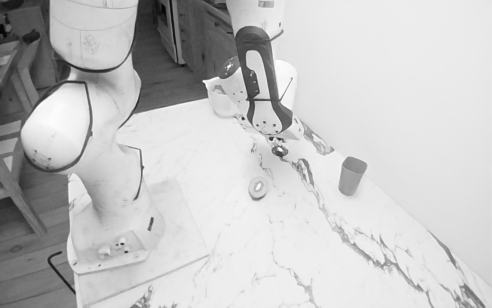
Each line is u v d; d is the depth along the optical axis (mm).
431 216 694
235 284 574
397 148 737
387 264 629
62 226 1437
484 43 487
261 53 461
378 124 772
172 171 828
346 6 755
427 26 577
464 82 542
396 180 768
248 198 764
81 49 330
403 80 668
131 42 386
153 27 4439
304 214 734
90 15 307
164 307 522
